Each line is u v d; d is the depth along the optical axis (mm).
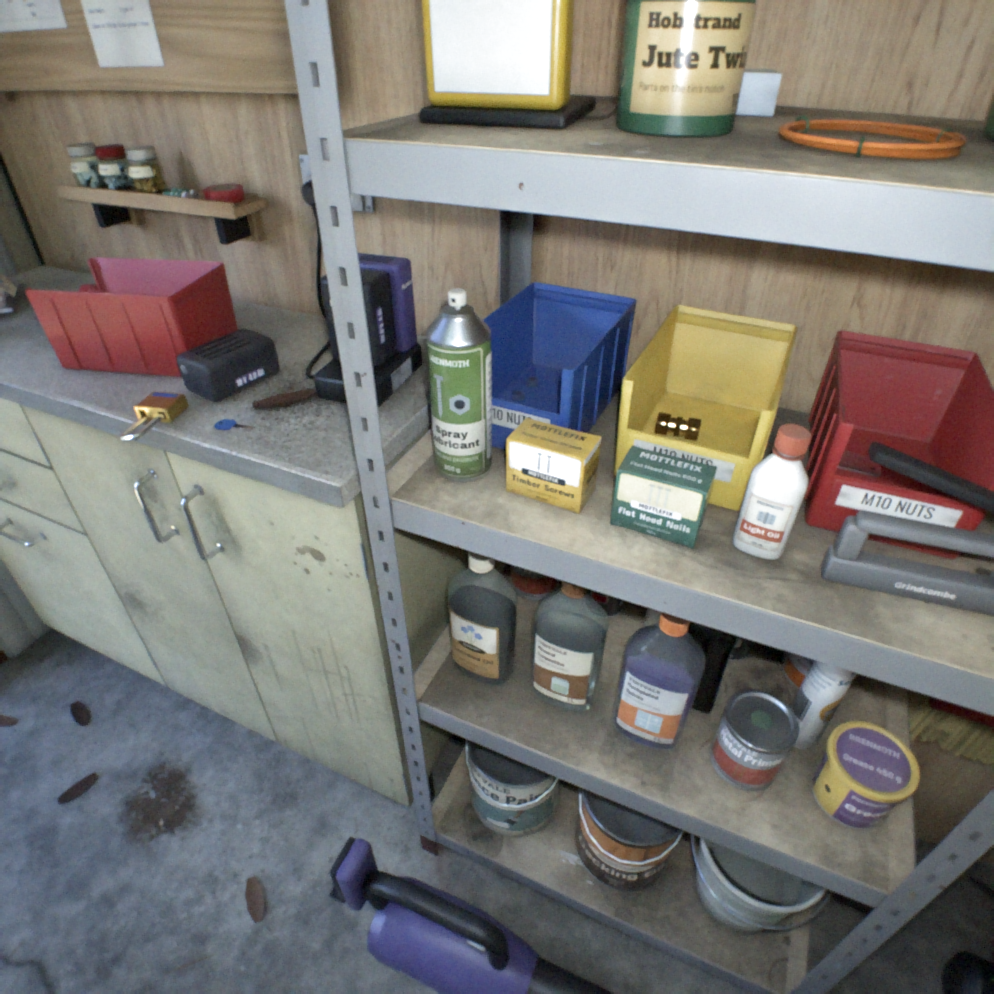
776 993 972
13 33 1022
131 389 896
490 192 451
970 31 581
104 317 878
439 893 1070
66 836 1262
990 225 340
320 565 860
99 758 1400
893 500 594
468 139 466
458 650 927
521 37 474
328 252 538
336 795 1337
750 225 392
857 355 748
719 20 427
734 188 384
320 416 831
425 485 709
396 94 852
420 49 806
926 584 552
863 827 765
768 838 764
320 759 1270
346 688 1037
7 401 991
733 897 949
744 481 643
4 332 1069
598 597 1026
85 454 975
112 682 1563
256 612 1022
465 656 924
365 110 884
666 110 464
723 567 603
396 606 797
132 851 1241
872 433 785
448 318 616
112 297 855
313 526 815
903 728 880
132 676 1578
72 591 1351
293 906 1165
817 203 370
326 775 1373
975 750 952
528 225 857
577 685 866
